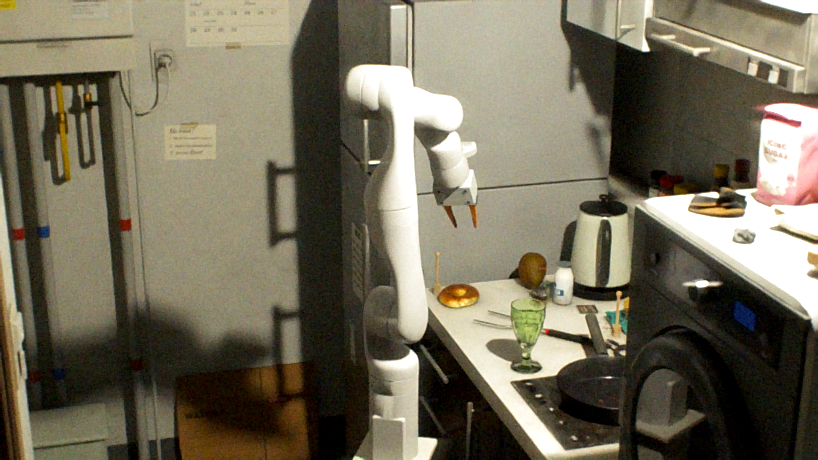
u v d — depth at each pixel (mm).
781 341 1529
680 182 3019
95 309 3690
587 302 2988
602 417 2374
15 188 3421
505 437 2554
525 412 2445
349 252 3541
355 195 3397
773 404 1560
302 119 3677
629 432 1918
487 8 2946
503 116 3050
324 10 3588
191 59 3526
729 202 1797
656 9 2542
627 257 3008
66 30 3182
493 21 2961
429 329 3046
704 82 2956
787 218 1710
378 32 2985
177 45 3502
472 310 2940
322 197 3776
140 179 3599
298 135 3690
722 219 1778
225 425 3896
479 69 2991
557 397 2496
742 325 1613
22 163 3488
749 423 1639
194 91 3559
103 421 3560
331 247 3839
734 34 2257
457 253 3138
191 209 3672
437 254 3002
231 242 3741
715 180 2807
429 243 3107
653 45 3206
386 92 1983
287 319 3877
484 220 3129
